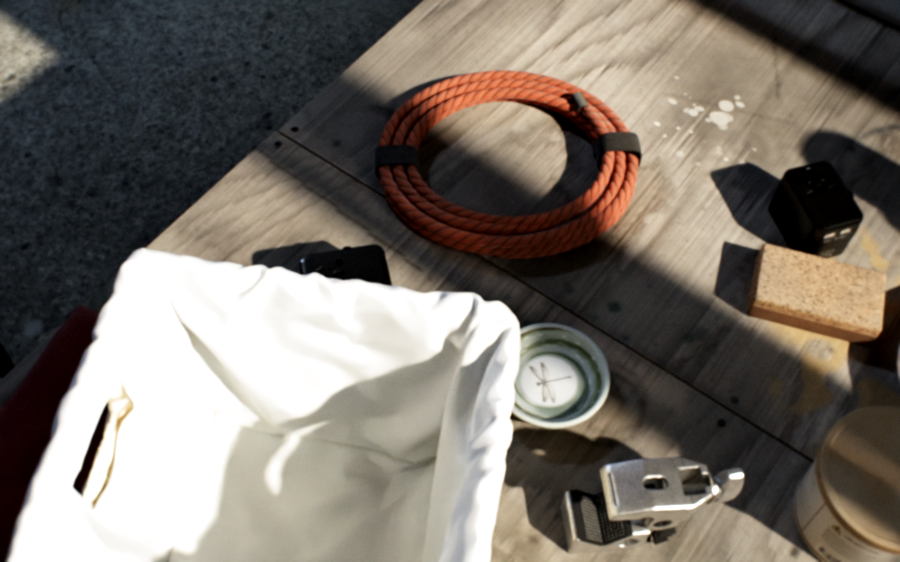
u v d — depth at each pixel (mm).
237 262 946
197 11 2520
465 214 951
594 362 884
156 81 2397
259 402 770
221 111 2354
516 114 1048
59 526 609
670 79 1080
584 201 954
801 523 816
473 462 634
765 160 1027
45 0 2527
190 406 764
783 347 915
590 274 950
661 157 1025
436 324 681
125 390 680
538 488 840
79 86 2383
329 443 824
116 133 2313
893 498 755
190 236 959
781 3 1146
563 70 1082
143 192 2229
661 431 870
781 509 836
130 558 681
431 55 1088
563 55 1093
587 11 1129
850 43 1117
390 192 967
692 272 954
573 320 924
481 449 633
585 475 847
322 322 702
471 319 684
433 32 1105
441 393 732
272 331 719
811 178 947
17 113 2336
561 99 1029
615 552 814
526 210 986
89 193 2224
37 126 2317
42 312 2067
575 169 1013
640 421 874
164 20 2501
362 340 715
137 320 692
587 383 880
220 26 2495
